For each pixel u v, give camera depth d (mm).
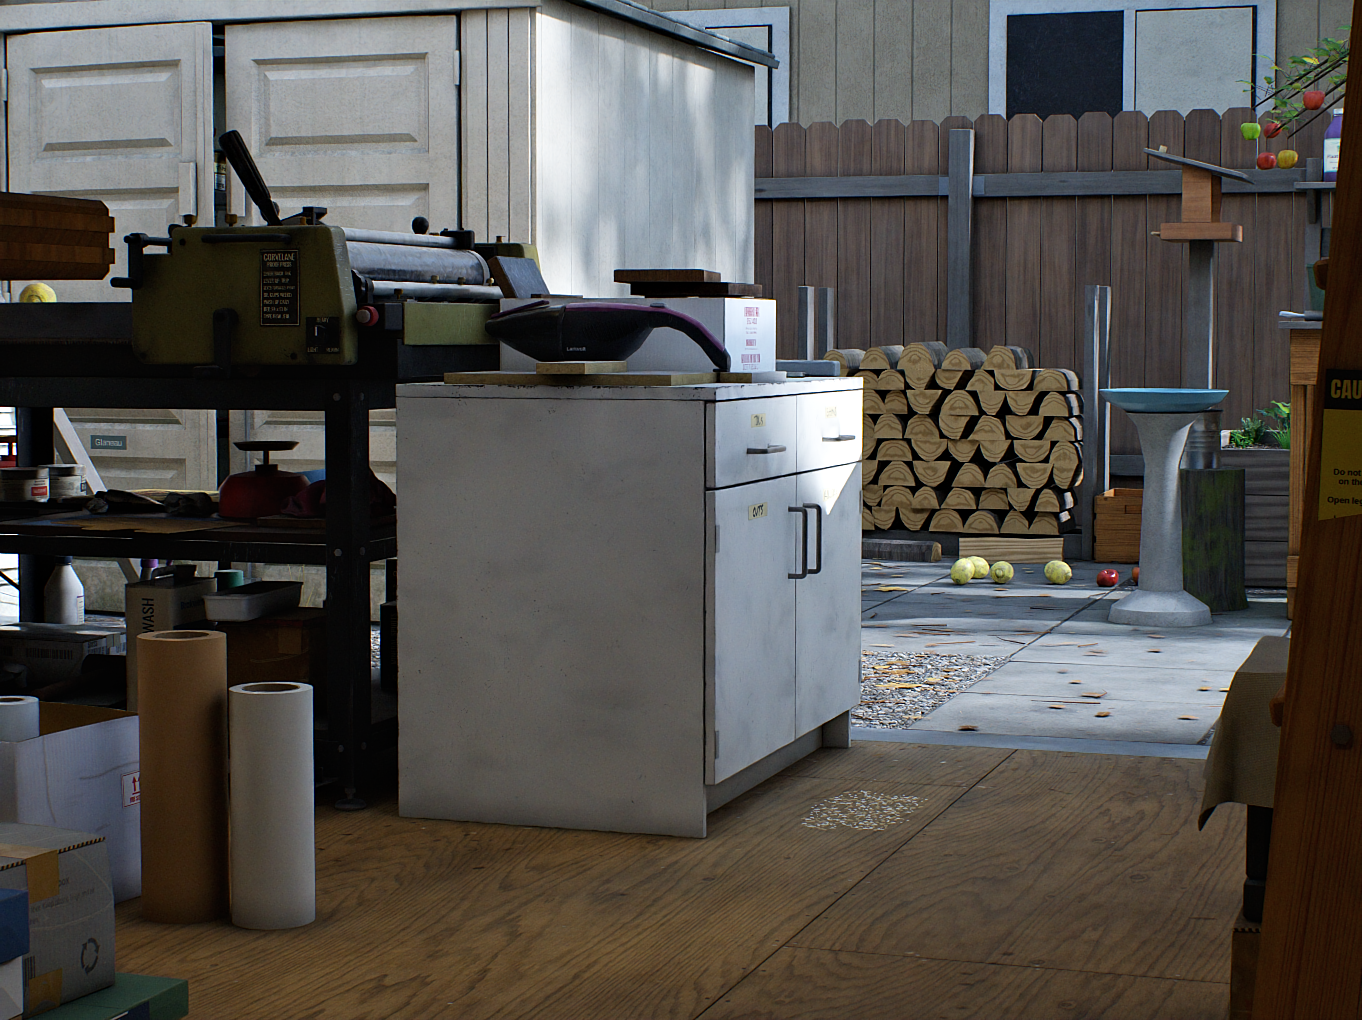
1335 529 1579
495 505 4075
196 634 3482
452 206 6661
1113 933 3366
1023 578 8234
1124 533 8751
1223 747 2404
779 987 3088
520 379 4073
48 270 561
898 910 3500
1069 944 3306
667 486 3975
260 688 3449
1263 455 7931
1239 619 7056
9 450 5357
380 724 4318
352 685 4197
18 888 2372
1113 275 9928
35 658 4787
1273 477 7925
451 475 4098
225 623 4416
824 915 3470
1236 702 2413
